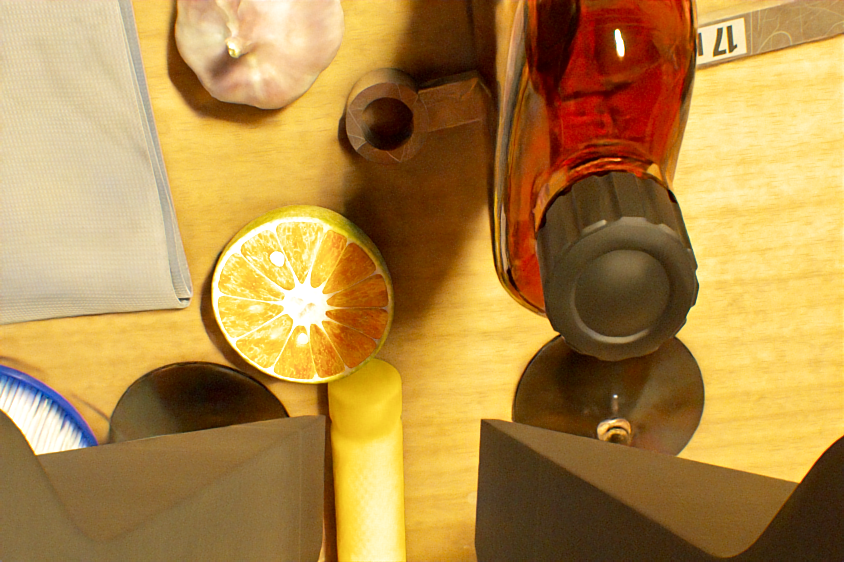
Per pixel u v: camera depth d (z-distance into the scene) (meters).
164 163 0.471
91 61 0.441
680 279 0.242
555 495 0.076
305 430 0.093
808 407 0.535
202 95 0.456
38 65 0.443
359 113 0.448
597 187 0.246
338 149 0.468
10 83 0.447
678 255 0.240
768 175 0.476
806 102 0.460
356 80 0.454
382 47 0.447
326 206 0.481
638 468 0.074
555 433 0.092
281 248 0.459
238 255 0.460
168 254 0.476
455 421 0.538
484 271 0.497
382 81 0.442
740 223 0.487
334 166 0.472
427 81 0.451
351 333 0.479
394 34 0.444
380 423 0.500
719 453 0.548
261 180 0.475
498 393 0.530
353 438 0.504
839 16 0.434
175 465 0.070
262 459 0.077
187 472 0.067
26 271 0.478
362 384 0.500
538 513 0.080
